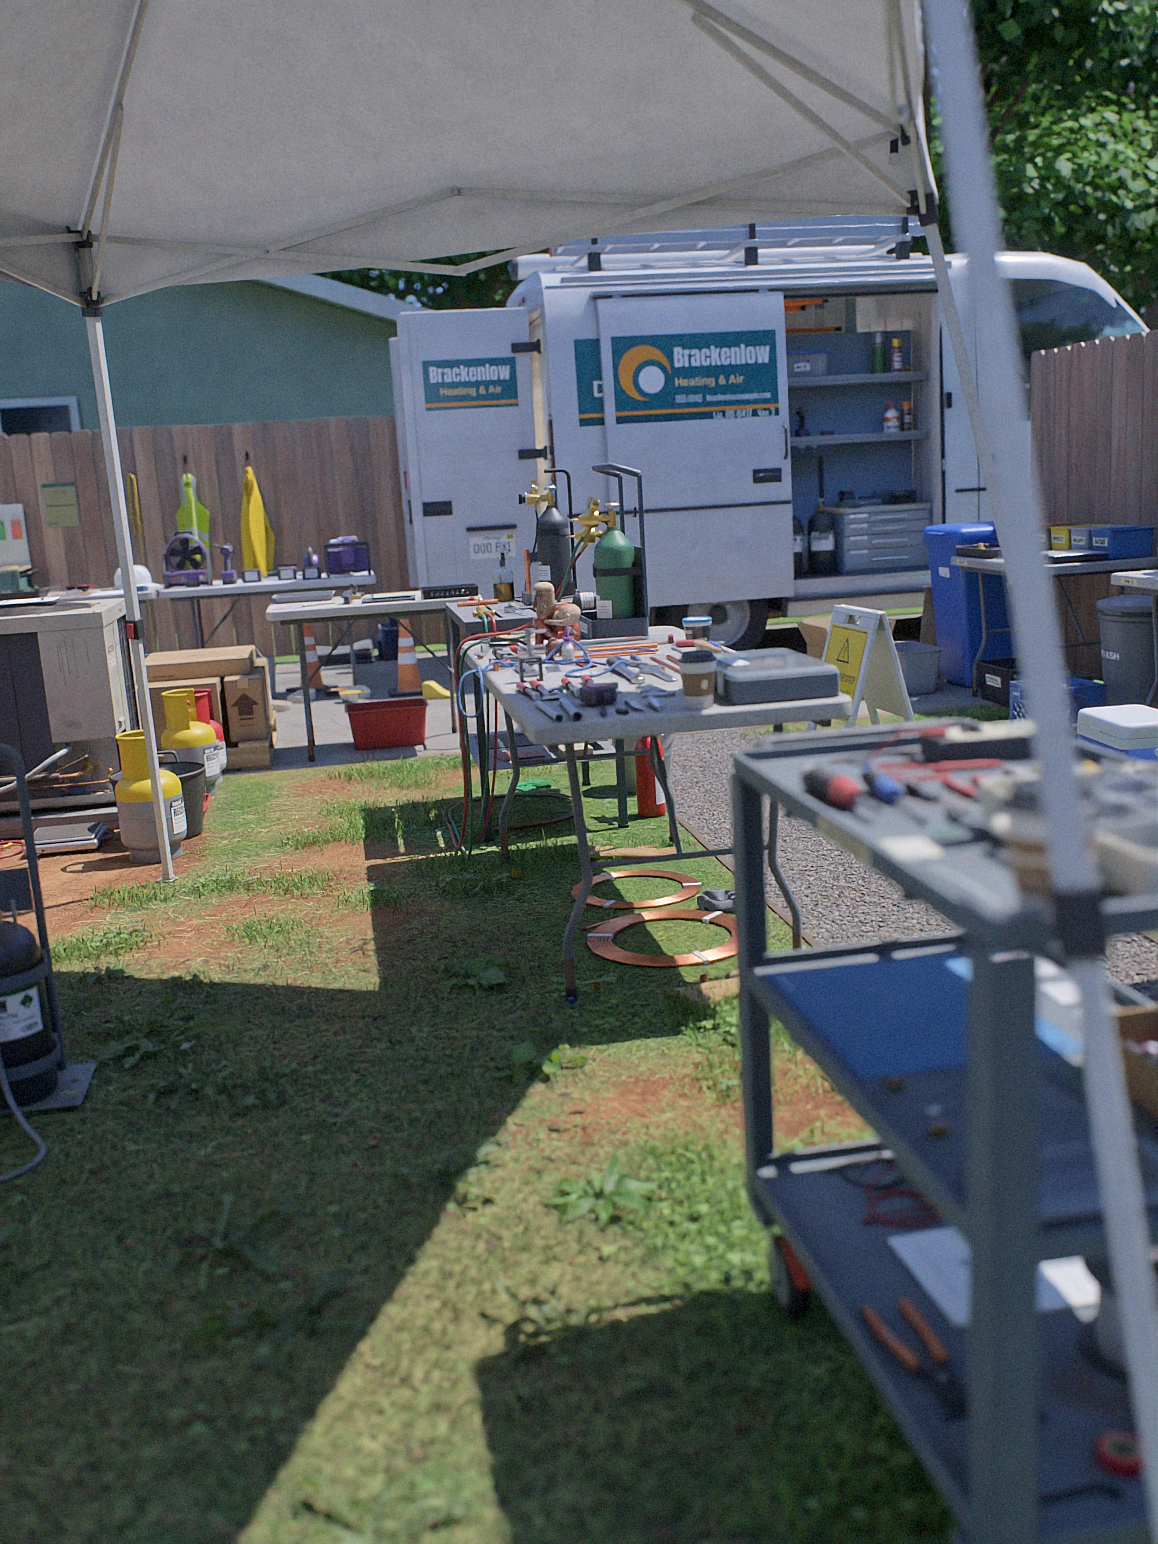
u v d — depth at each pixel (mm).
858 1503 1804
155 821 5115
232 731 6804
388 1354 2115
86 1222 2612
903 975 2112
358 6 3167
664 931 4063
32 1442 2018
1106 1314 1719
